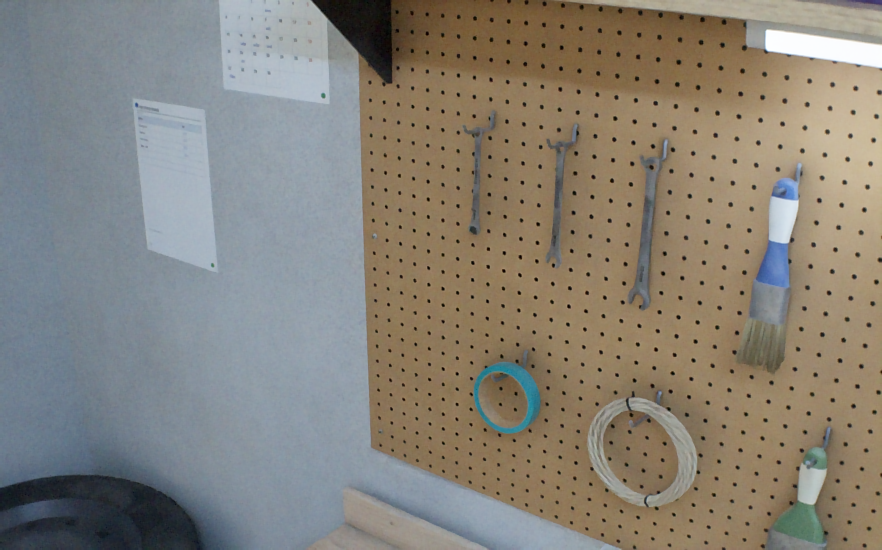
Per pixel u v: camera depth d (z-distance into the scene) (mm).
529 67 1180
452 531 1561
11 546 1852
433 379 1445
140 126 1739
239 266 1683
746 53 1008
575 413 1303
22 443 2108
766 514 1166
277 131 1521
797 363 1083
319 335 1609
